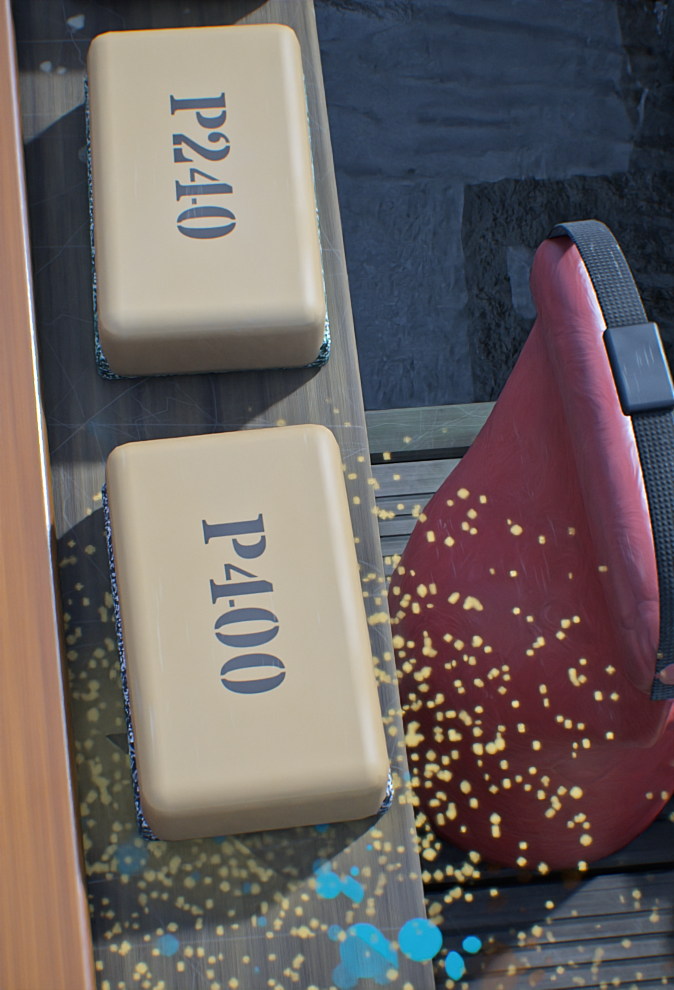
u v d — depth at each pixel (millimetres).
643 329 1065
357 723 577
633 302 1080
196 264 636
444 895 1419
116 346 634
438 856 1430
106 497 624
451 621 1239
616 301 1080
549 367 1209
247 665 583
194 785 569
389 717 613
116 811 599
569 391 1142
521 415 1238
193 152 653
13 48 691
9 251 657
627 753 1256
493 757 1277
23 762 589
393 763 607
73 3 715
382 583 631
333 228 681
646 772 1292
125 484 606
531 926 1412
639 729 1137
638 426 1049
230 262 637
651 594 1077
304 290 634
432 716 1293
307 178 653
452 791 1359
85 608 624
